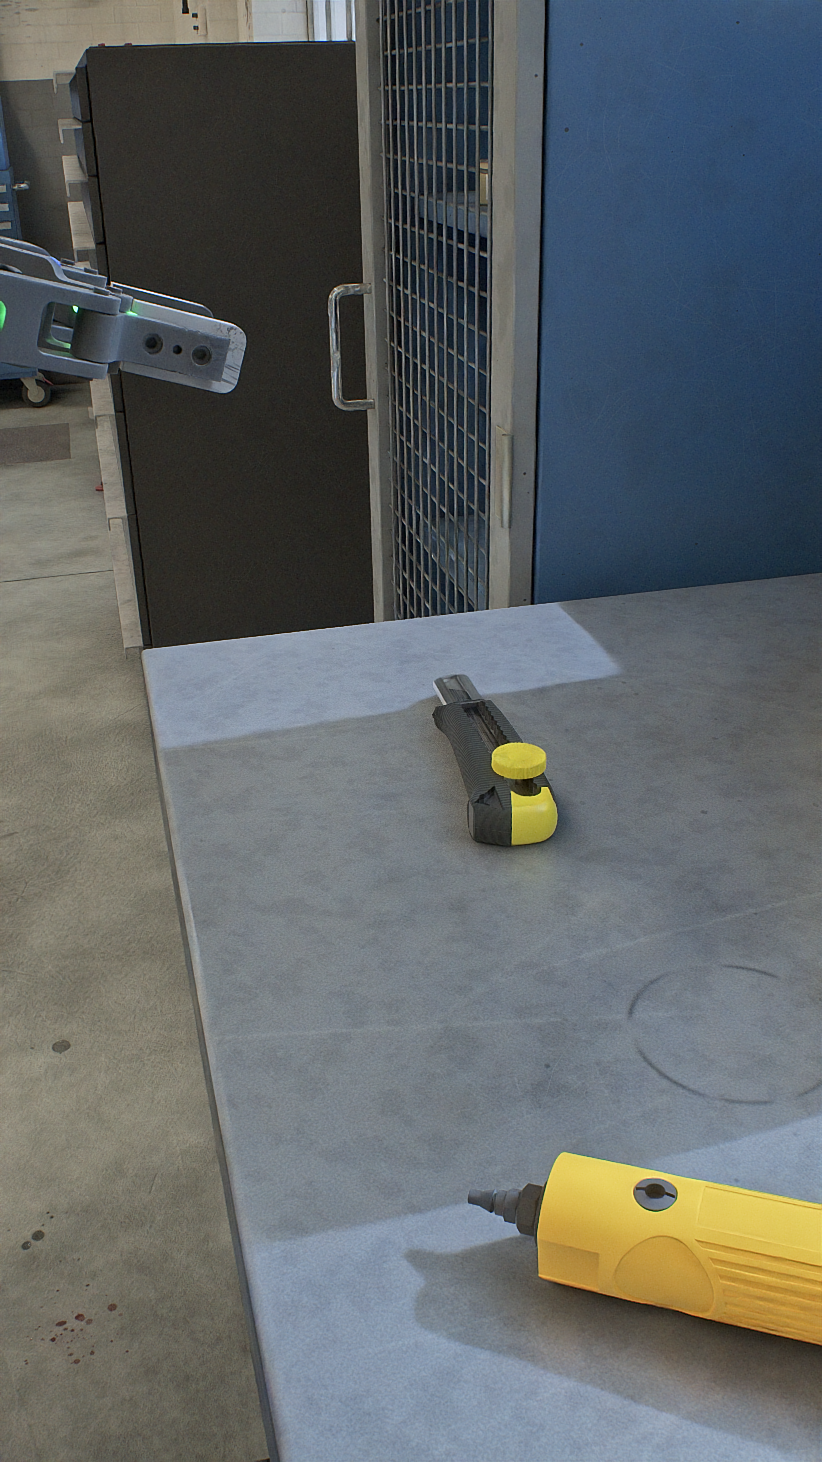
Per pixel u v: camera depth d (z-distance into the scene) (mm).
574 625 893
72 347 371
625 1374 373
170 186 1956
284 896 602
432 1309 396
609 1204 380
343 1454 352
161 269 2009
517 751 662
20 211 5666
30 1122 1705
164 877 2236
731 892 597
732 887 601
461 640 873
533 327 888
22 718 2815
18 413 5530
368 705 785
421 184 1277
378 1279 406
